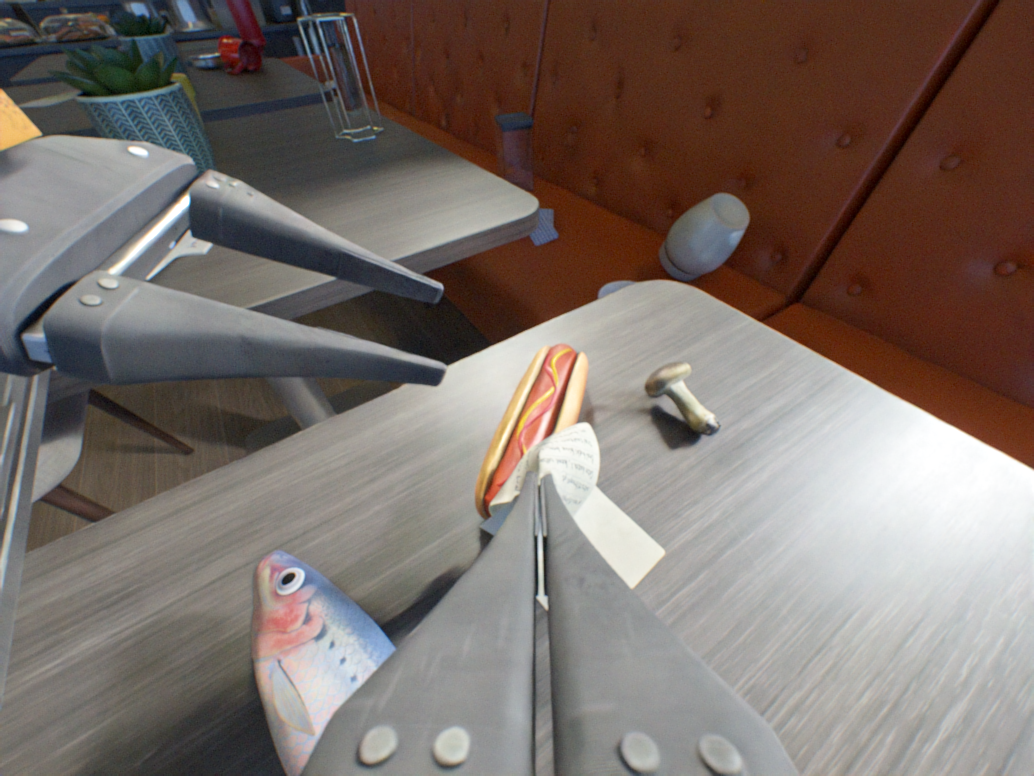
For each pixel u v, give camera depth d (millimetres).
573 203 1269
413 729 52
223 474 269
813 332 794
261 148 791
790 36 781
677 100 984
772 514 233
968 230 658
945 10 626
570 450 186
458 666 61
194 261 479
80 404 801
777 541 223
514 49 1403
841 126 757
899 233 727
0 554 225
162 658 198
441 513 243
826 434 270
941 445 260
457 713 53
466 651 64
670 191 1058
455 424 290
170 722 180
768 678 181
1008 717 170
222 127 916
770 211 882
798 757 163
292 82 1274
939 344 718
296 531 239
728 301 880
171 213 171
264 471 270
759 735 50
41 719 184
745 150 890
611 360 329
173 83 620
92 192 139
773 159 853
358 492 255
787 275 893
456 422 291
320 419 1040
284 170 694
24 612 216
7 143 127
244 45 1437
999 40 593
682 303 378
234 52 1389
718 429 260
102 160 152
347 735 51
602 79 1142
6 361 113
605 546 224
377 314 1673
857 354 744
